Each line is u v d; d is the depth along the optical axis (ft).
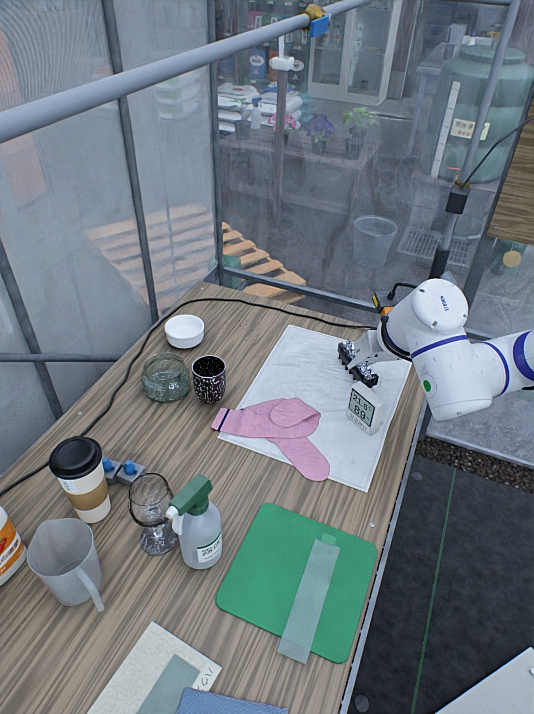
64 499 3.063
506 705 4.377
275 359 4.098
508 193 4.376
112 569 2.743
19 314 3.438
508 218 4.500
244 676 2.373
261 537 2.900
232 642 2.484
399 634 4.829
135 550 2.830
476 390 2.654
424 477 6.220
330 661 2.433
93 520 2.930
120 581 2.695
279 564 2.782
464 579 5.257
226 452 3.371
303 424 3.546
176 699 2.288
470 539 5.605
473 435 6.771
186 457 3.330
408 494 6.026
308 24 2.404
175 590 2.668
